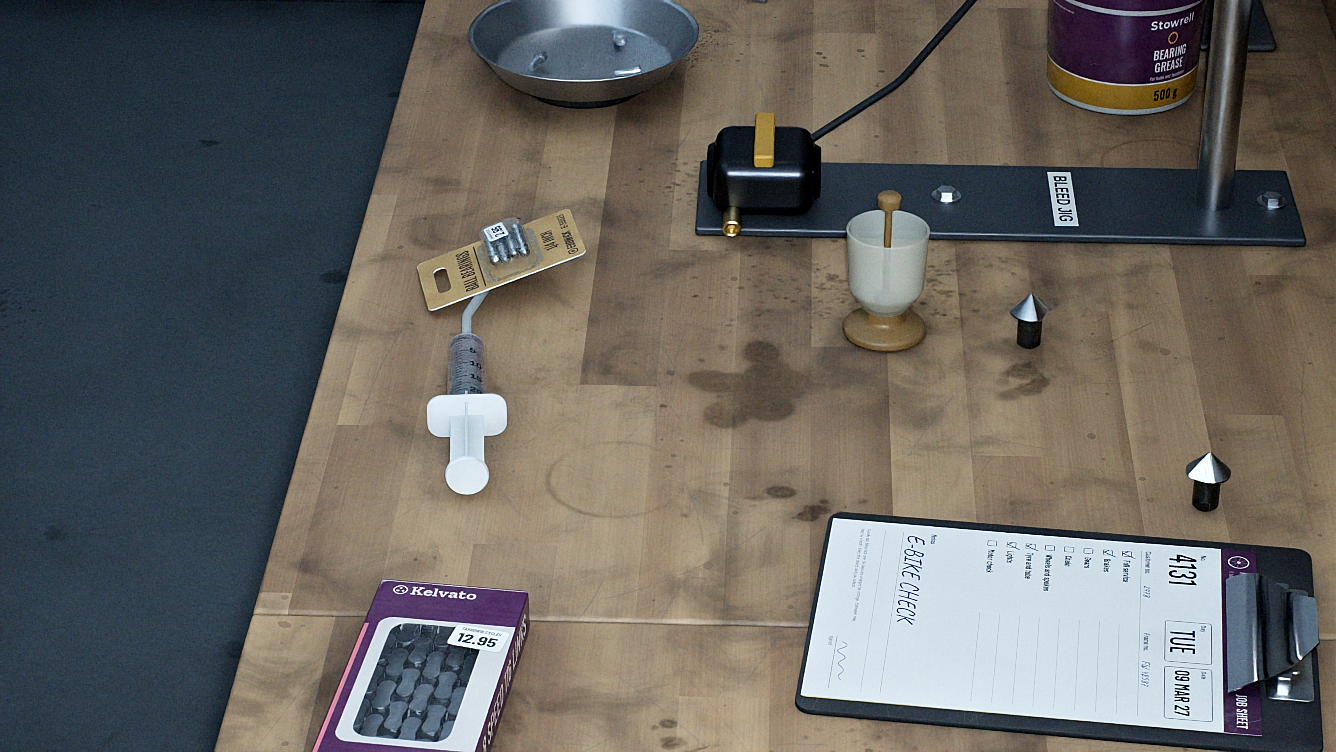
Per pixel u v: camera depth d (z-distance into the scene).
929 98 1.924
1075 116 1.901
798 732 1.355
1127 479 1.536
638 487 1.530
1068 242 1.756
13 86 4.029
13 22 4.209
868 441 1.568
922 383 1.618
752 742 1.348
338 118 3.944
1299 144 1.867
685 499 1.520
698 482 1.534
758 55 1.981
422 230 1.770
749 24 2.024
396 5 4.259
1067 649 1.402
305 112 3.959
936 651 1.401
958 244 1.754
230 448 3.243
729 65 1.968
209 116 3.949
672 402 1.602
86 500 3.155
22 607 2.987
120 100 3.991
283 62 4.094
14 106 3.976
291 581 1.458
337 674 1.393
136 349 3.426
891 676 1.384
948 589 1.445
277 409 3.312
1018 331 1.646
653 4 1.975
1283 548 1.476
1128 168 1.826
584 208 1.794
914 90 1.935
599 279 1.718
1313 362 1.637
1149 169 1.824
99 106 3.975
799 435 1.573
